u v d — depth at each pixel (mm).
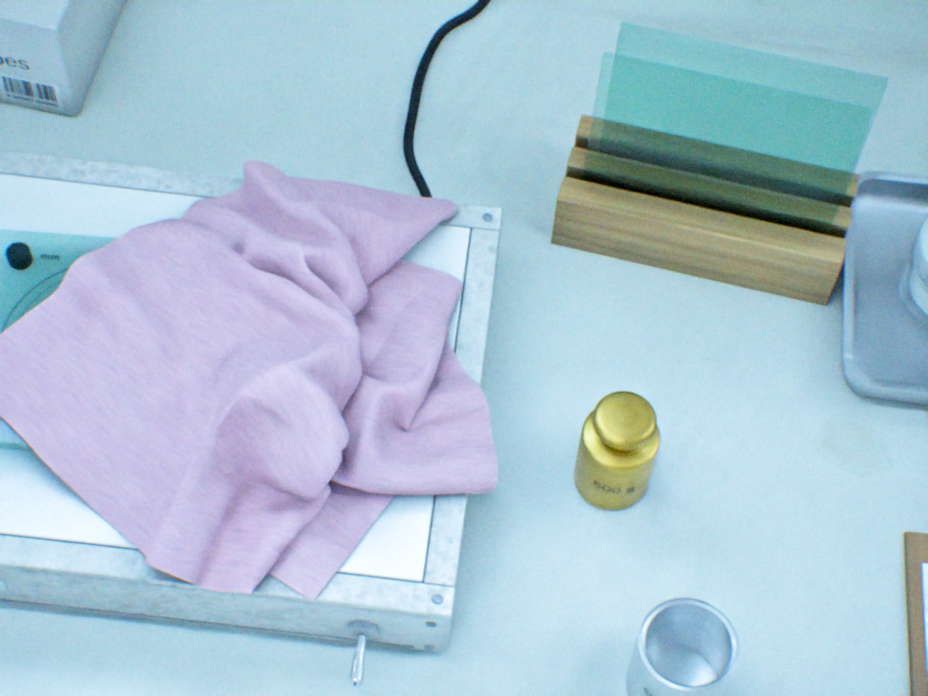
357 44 1092
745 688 893
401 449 885
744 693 891
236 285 910
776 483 950
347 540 866
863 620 913
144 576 855
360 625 865
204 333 903
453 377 912
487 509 937
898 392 958
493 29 1101
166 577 855
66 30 1005
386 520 874
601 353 987
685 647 897
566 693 888
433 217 952
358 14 1103
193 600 868
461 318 934
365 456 865
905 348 991
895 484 953
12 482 877
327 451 841
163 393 885
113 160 1041
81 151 1044
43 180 968
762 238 978
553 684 890
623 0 1116
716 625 863
